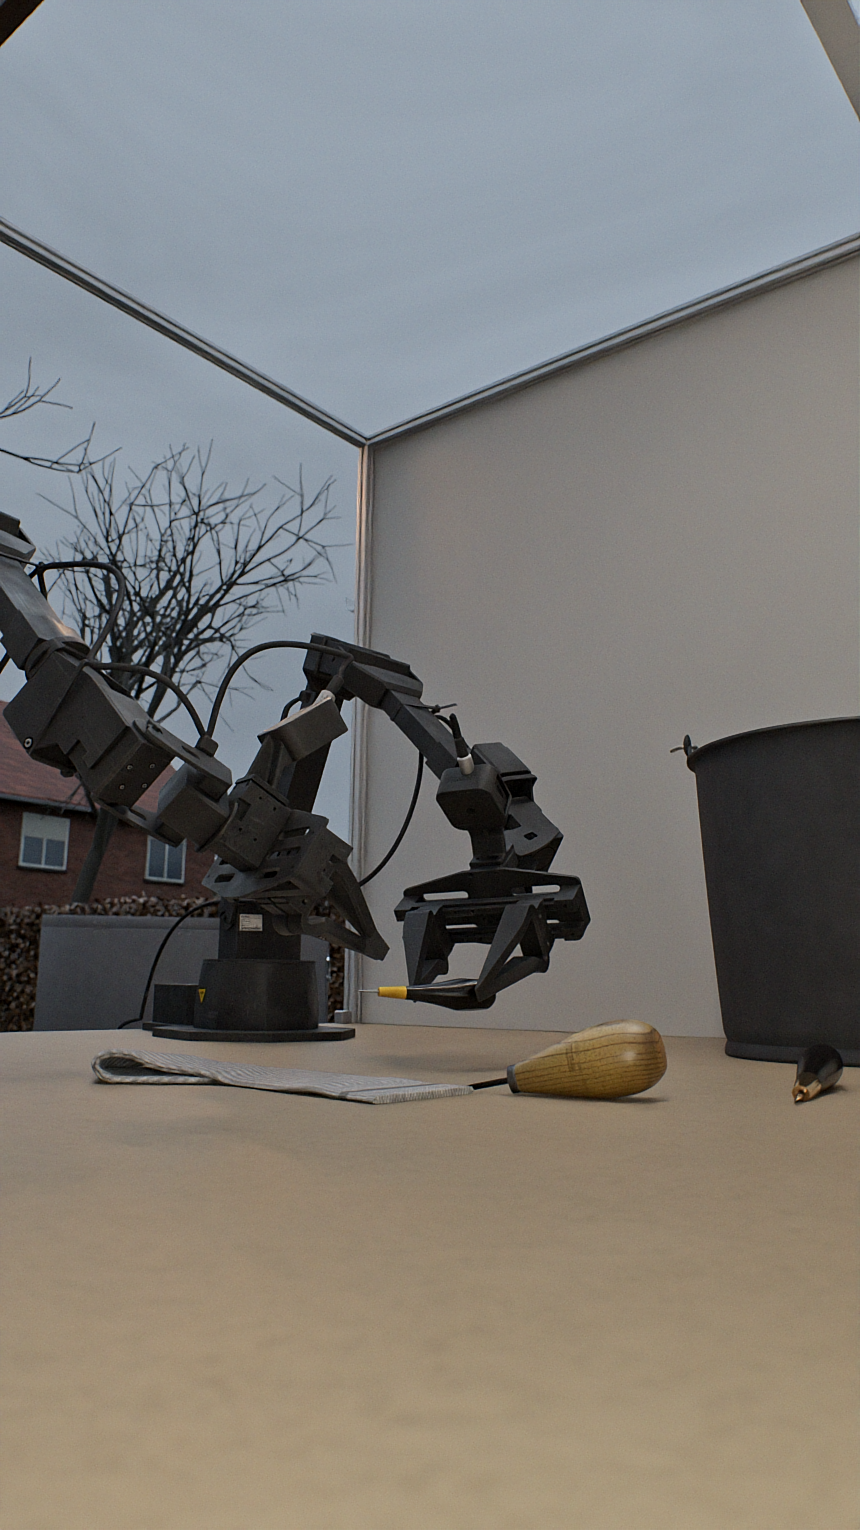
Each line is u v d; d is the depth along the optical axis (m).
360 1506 0.119
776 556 1.243
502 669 1.477
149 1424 0.140
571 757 1.380
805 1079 0.556
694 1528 0.114
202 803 0.634
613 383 1.438
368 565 1.675
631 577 1.367
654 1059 0.539
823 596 1.198
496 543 1.523
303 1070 0.664
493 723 1.471
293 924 0.662
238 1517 0.116
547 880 0.781
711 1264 0.226
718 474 1.311
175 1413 0.144
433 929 0.789
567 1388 0.156
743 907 0.856
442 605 1.570
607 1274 0.218
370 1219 0.268
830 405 1.231
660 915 1.261
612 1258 0.231
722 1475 0.127
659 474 1.366
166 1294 0.200
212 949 2.179
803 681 1.197
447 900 0.823
